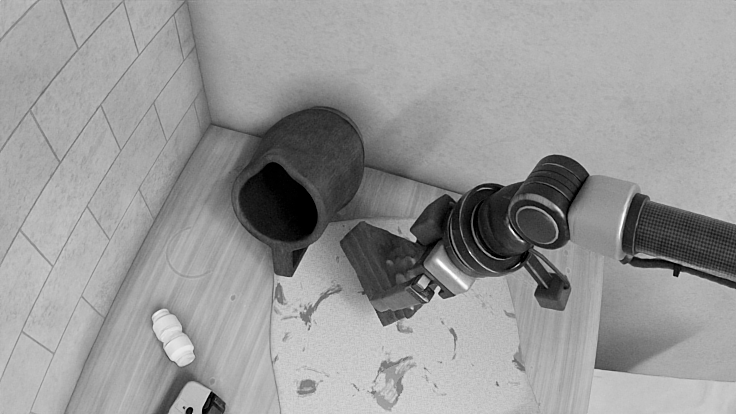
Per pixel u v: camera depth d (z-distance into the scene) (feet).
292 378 1.829
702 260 0.742
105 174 1.653
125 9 1.445
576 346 1.943
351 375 1.851
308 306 1.986
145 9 1.559
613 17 1.334
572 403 1.812
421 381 1.850
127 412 1.701
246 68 2.064
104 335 1.853
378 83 1.924
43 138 1.258
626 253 0.910
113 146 1.655
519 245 1.067
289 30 1.823
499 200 1.097
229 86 2.192
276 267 1.884
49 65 1.183
